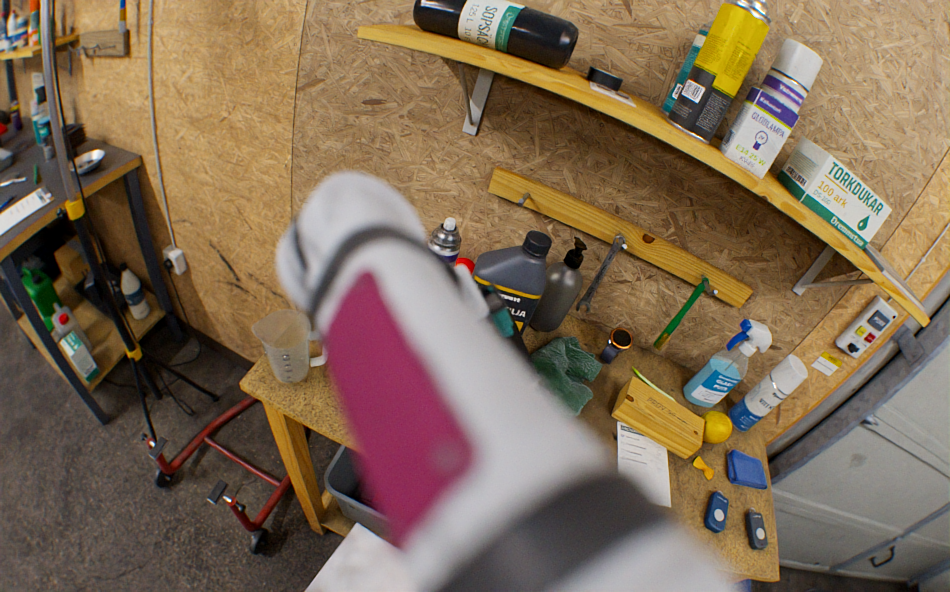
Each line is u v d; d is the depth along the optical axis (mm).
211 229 983
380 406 87
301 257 155
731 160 415
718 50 343
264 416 1364
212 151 799
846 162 480
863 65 366
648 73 513
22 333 1029
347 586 500
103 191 1017
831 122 451
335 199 152
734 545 566
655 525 55
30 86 714
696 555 53
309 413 529
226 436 1250
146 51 617
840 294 630
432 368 83
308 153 753
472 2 400
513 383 83
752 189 409
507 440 68
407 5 518
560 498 56
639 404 664
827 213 428
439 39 413
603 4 459
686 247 686
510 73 404
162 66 647
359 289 112
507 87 587
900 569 1388
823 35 368
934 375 648
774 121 368
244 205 891
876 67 357
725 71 353
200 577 888
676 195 630
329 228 142
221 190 877
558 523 53
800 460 889
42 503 716
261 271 1037
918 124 373
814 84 426
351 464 1051
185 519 989
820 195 417
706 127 406
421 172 729
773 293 684
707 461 684
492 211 749
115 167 779
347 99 656
